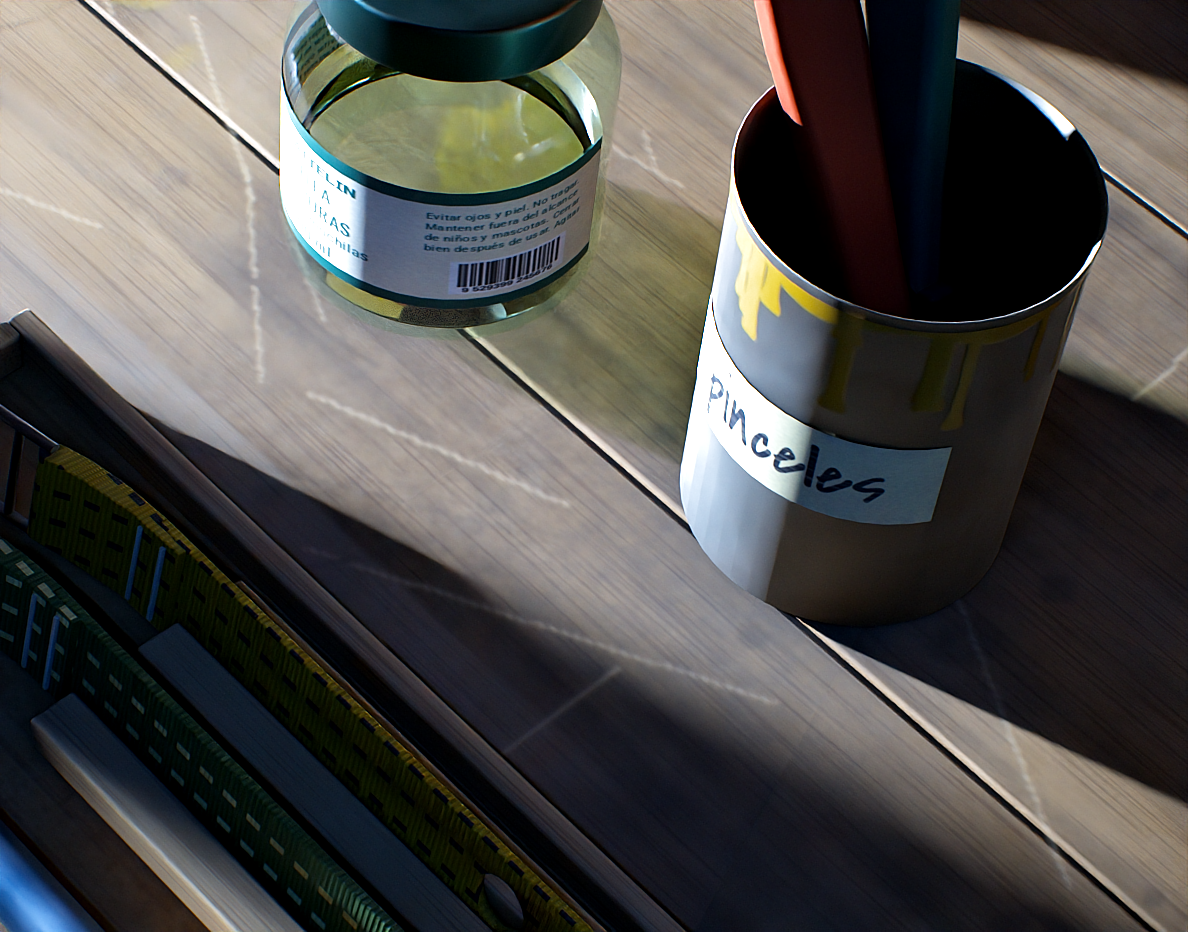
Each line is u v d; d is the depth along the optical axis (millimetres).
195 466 648
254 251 689
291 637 604
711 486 627
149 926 572
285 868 566
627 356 677
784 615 636
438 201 635
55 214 691
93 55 724
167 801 578
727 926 588
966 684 628
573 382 671
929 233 606
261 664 594
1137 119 739
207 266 685
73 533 616
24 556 594
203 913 569
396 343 675
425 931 564
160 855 571
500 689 619
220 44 729
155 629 615
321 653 614
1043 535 655
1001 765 616
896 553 613
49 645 592
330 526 641
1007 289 633
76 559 620
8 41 725
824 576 621
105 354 666
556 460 657
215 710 592
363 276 660
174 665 597
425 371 670
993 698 626
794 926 589
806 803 607
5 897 560
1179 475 668
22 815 585
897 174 601
